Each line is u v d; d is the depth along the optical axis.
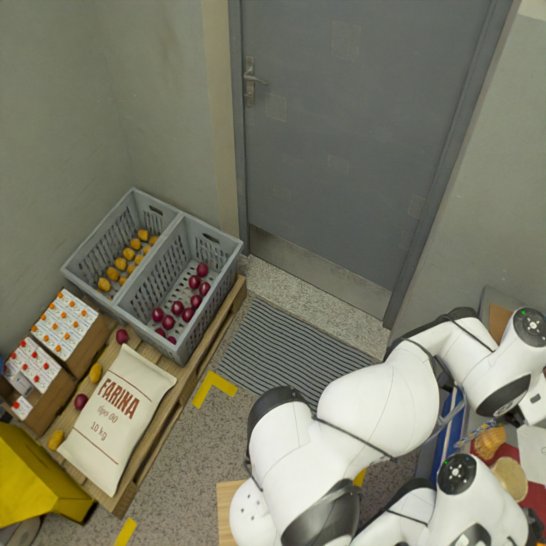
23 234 1.542
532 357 0.547
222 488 1.080
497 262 1.274
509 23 0.901
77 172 1.733
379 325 2.111
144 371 1.673
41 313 1.771
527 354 0.548
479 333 0.621
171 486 1.621
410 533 0.584
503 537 0.532
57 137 1.559
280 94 1.572
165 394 1.713
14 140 1.368
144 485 1.616
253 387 1.891
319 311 2.157
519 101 0.939
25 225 1.539
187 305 1.986
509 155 1.039
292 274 2.278
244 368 1.949
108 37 1.571
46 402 1.542
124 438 1.488
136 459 1.543
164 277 1.958
